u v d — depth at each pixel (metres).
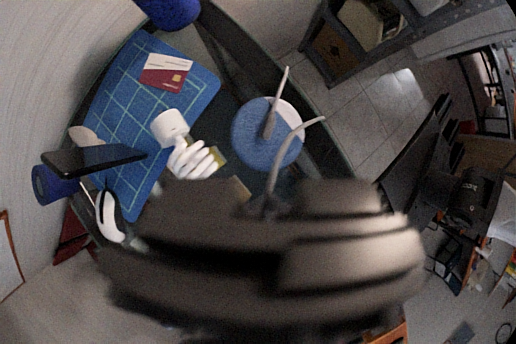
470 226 0.086
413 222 0.213
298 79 1.082
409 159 0.202
